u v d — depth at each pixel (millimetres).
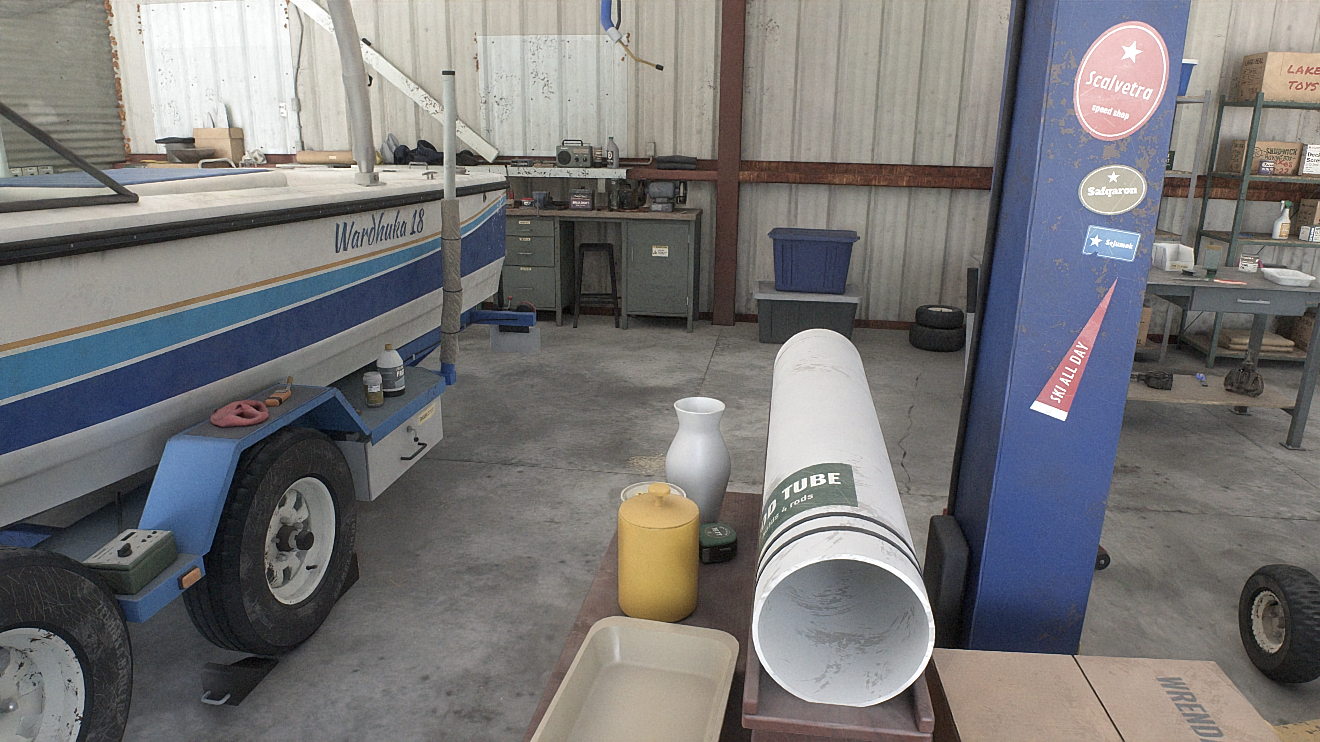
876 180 6034
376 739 2074
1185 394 4250
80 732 1602
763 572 798
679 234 6071
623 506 1241
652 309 6262
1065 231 1227
